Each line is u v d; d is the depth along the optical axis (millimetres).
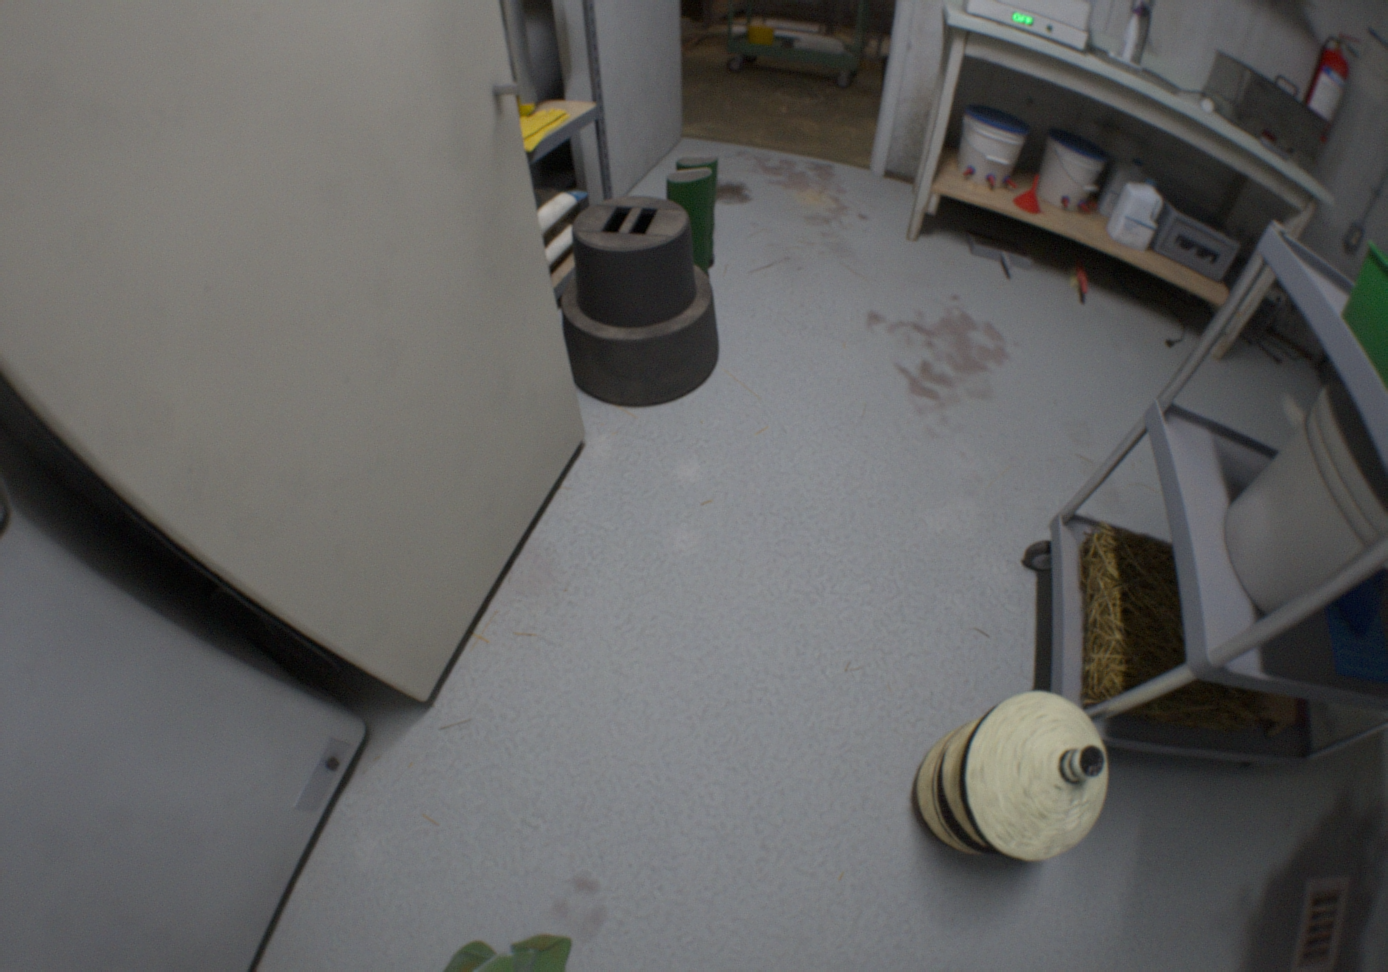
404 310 600
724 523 1141
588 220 1142
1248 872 537
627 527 1142
